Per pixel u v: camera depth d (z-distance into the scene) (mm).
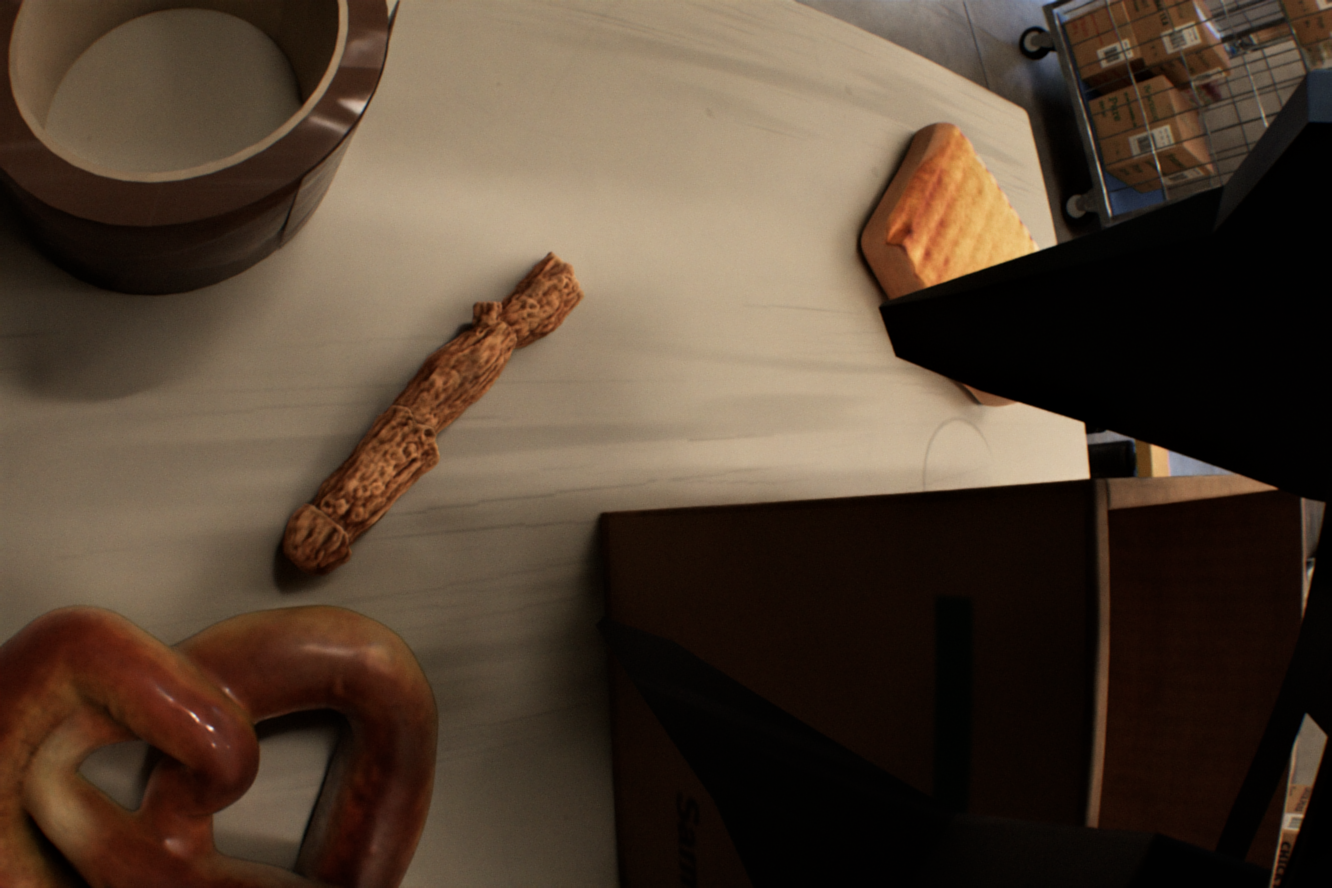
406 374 199
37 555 141
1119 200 2072
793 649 159
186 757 131
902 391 310
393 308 198
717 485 253
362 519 177
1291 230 72
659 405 243
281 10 167
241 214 136
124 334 157
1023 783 111
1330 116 61
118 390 156
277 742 170
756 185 275
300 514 171
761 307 271
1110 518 282
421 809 168
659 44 256
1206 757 236
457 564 203
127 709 126
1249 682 225
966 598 123
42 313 144
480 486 208
